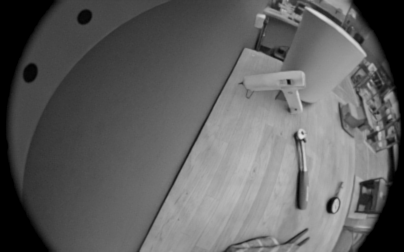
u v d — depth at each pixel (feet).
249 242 0.723
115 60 0.191
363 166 3.025
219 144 1.118
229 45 0.911
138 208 0.541
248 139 1.125
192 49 0.447
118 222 0.380
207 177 1.012
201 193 0.962
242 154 1.075
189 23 0.337
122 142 0.312
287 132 1.133
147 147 0.453
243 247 0.708
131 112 0.307
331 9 4.918
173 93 0.477
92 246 0.210
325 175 0.914
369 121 0.692
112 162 0.293
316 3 5.839
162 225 0.851
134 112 0.318
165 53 0.323
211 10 0.399
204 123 1.262
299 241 0.674
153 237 0.798
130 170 0.391
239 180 0.990
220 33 0.620
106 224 0.300
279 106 1.253
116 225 0.367
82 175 0.195
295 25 2.717
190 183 0.997
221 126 1.184
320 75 0.771
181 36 0.343
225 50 0.871
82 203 0.195
